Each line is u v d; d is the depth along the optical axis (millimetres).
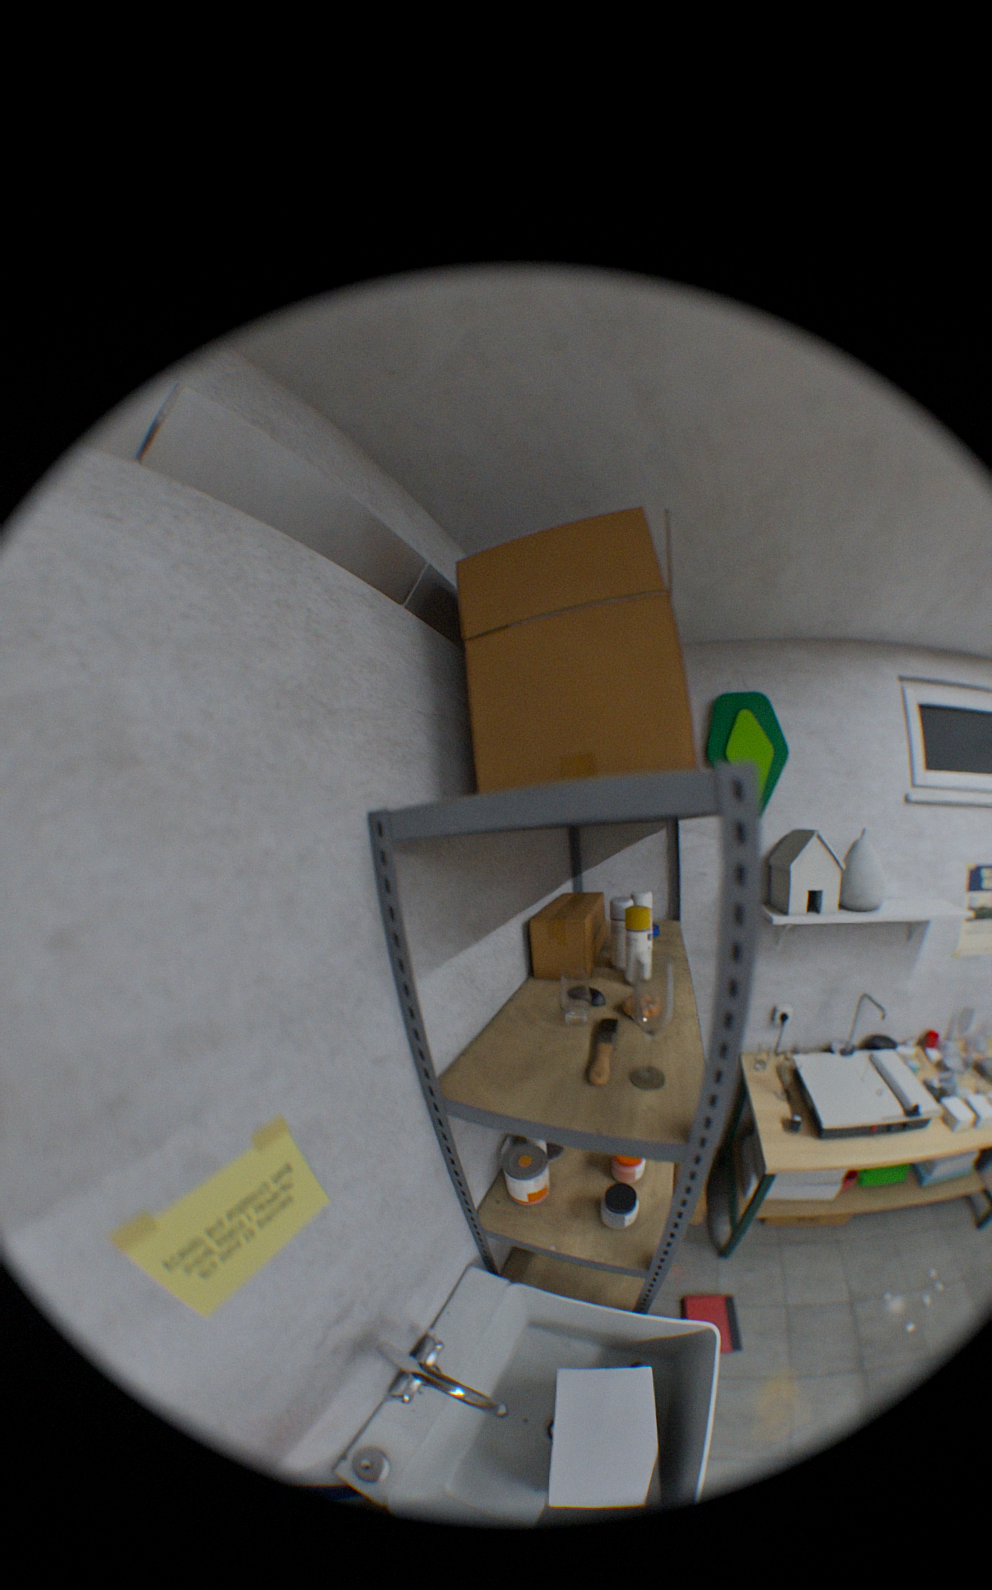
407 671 481
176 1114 181
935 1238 465
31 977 98
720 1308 674
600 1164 726
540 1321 516
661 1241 393
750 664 1009
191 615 180
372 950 432
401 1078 464
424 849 541
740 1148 1299
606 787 307
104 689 132
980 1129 432
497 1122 457
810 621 776
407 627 469
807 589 620
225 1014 244
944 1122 549
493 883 768
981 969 761
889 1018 1006
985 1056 618
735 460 290
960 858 772
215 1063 227
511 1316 487
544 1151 684
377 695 426
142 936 181
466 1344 363
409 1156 456
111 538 85
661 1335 380
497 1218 597
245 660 244
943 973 864
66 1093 104
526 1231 559
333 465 250
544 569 380
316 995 345
